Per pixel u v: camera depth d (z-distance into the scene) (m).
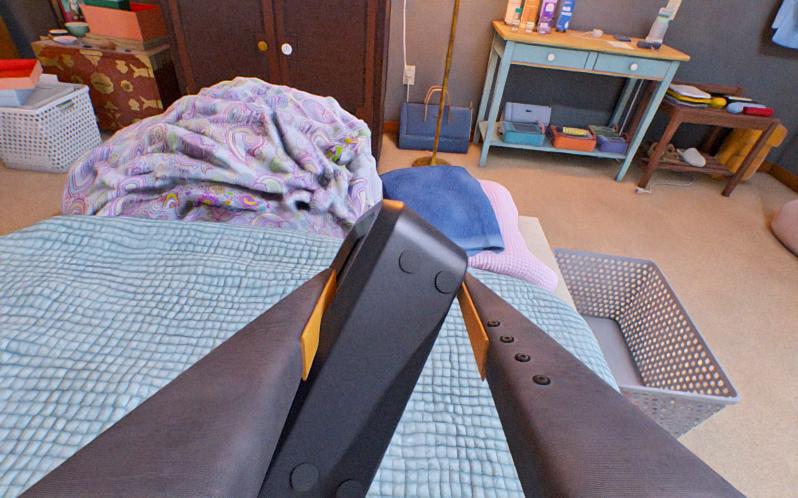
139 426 0.082
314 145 0.841
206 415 0.086
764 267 2.001
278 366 0.107
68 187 0.842
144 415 0.086
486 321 0.136
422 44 2.482
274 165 0.832
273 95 0.865
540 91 2.648
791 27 2.281
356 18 1.749
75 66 2.097
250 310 0.595
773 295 1.830
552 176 2.561
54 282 0.586
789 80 2.587
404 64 2.555
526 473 0.086
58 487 0.068
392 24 2.416
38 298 0.563
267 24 1.768
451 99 2.687
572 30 2.424
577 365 0.110
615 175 2.673
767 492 1.122
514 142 2.467
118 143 0.839
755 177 2.898
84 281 0.602
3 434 0.426
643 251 2.000
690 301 1.736
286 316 0.134
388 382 0.150
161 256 0.661
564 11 2.212
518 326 0.131
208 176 0.805
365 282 0.151
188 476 0.071
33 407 0.450
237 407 0.089
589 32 2.430
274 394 0.098
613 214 2.260
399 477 0.434
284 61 1.862
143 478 0.070
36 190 1.870
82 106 2.064
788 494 1.124
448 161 2.574
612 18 2.382
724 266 1.971
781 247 2.169
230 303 0.602
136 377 0.483
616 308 1.553
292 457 0.136
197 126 0.811
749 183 2.802
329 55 1.843
